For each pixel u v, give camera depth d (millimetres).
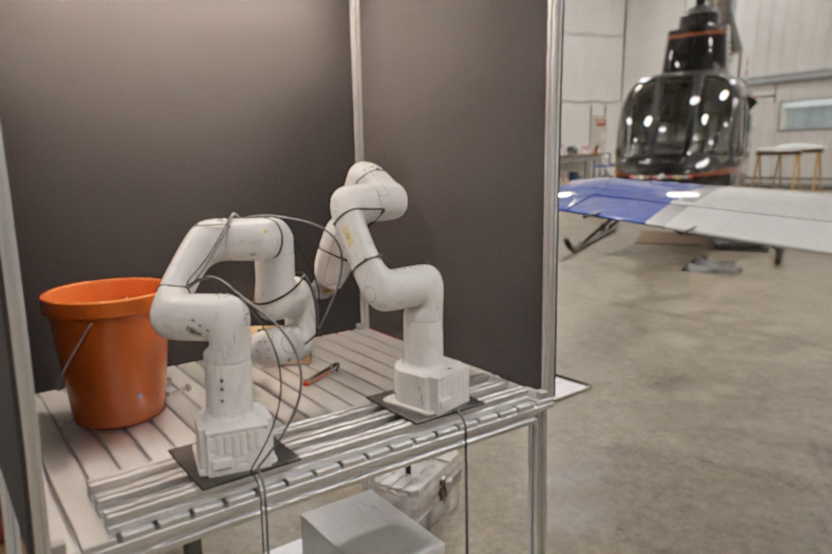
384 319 2096
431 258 1864
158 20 1723
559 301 6041
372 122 2018
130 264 1765
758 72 16971
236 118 1864
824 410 3580
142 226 1769
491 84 1595
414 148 1866
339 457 1270
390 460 1335
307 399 1584
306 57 1952
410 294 1351
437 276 1398
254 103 1886
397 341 2021
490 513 2660
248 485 1175
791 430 3349
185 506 1119
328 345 2003
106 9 1657
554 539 2483
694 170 7171
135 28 1697
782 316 5364
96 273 1724
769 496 2758
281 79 1920
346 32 2010
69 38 1623
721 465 3010
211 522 1145
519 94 1528
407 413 1388
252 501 1170
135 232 1761
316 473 1236
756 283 6533
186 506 1119
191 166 1816
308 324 1452
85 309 1364
